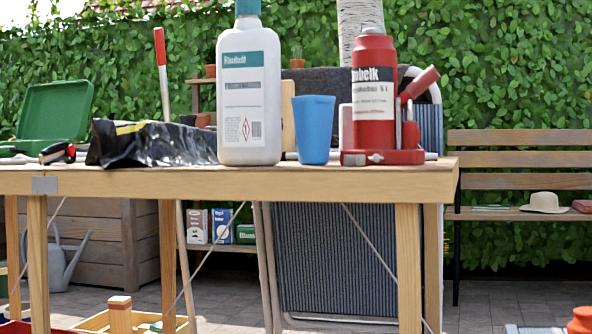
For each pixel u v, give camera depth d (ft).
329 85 4.598
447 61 11.913
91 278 11.625
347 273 5.118
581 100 11.230
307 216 5.068
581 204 9.745
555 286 11.001
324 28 12.819
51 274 11.092
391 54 3.039
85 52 14.544
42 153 3.719
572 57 11.224
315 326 5.304
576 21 11.247
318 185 2.817
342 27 10.614
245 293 11.343
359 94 3.063
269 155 3.057
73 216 11.730
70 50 14.609
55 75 14.768
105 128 3.338
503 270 12.345
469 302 10.273
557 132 10.765
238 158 3.076
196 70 13.685
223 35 3.080
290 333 8.896
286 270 5.259
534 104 11.618
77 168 3.247
